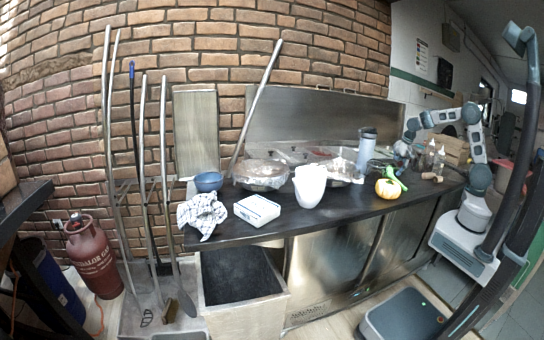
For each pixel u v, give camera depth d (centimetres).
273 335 74.7
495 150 177.4
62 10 60.3
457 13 142.1
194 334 87.2
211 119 118.1
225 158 133.0
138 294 111.9
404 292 97.1
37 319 62.7
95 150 103.4
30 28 53.0
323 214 69.1
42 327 60.1
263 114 126.3
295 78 126.5
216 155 124.3
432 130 190.5
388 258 97.0
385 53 139.2
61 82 79.8
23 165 83.5
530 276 50.4
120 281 110.8
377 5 120.0
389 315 84.5
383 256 93.7
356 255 83.6
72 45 74.1
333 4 112.5
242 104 123.3
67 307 70.0
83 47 77.8
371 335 78.9
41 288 42.0
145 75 96.3
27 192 27.1
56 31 64.9
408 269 122.8
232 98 120.3
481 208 50.3
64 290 72.6
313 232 68.7
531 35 13.7
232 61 111.9
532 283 73.2
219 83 115.0
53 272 68.2
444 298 106.9
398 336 71.5
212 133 120.4
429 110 73.0
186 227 59.3
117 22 80.1
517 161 28.8
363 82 142.7
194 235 56.1
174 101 108.8
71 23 67.5
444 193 90.0
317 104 135.0
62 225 107.6
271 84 124.4
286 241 72.9
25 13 44.4
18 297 37.9
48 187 33.5
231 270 94.3
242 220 64.6
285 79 124.9
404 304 89.1
